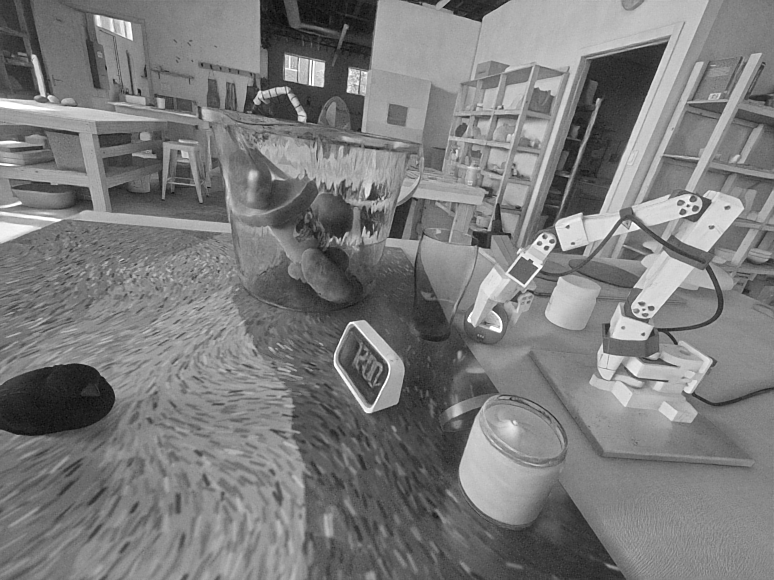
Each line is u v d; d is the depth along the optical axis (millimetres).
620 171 2989
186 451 288
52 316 422
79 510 236
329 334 481
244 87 6369
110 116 3304
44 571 205
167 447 289
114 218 778
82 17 6456
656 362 410
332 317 524
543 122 4045
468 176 2563
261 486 271
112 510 240
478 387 426
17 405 256
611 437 372
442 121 6242
